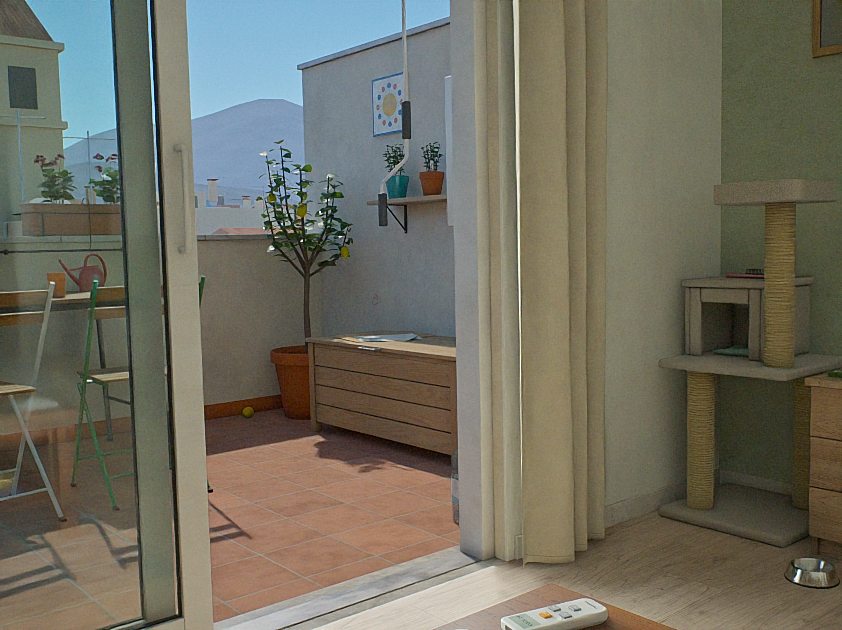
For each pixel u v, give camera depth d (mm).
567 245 2377
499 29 2411
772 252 2588
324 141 5062
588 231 2540
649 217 2891
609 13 2708
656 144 2896
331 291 5116
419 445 3759
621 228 2799
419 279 4493
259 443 4142
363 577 2439
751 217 3074
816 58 2861
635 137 2822
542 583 2367
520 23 2363
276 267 4981
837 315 2868
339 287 5050
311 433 4338
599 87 2491
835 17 2794
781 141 2971
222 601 2296
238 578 2453
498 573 2446
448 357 3547
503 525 2538
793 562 2386
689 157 3021
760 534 2634
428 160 4187
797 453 2836
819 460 2479
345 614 2197
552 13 2326
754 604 2201
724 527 2724
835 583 2300
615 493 2848
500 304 2483
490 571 2462
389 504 3120
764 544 2628
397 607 2232
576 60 2408
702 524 2783
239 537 2801
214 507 3133
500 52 2417
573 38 2406
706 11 3043
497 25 2416
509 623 1100
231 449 4032
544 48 2339
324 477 3505
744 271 3109
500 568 2483
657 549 2606
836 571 2404
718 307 3038
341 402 4193
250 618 2186
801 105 2910
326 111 5025
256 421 4670
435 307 4412
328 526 2891
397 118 4519
